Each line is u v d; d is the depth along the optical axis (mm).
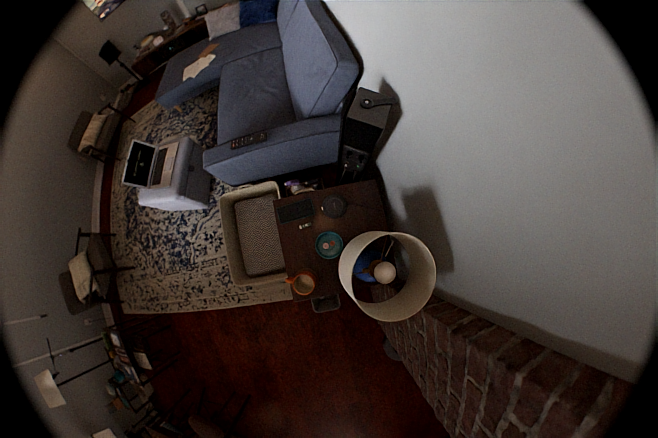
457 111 277
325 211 789
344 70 586
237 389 1300
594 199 74
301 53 732
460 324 342
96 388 589
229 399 1196
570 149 92
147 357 913
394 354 1243
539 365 123
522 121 151
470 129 264
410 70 356
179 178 988
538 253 177
